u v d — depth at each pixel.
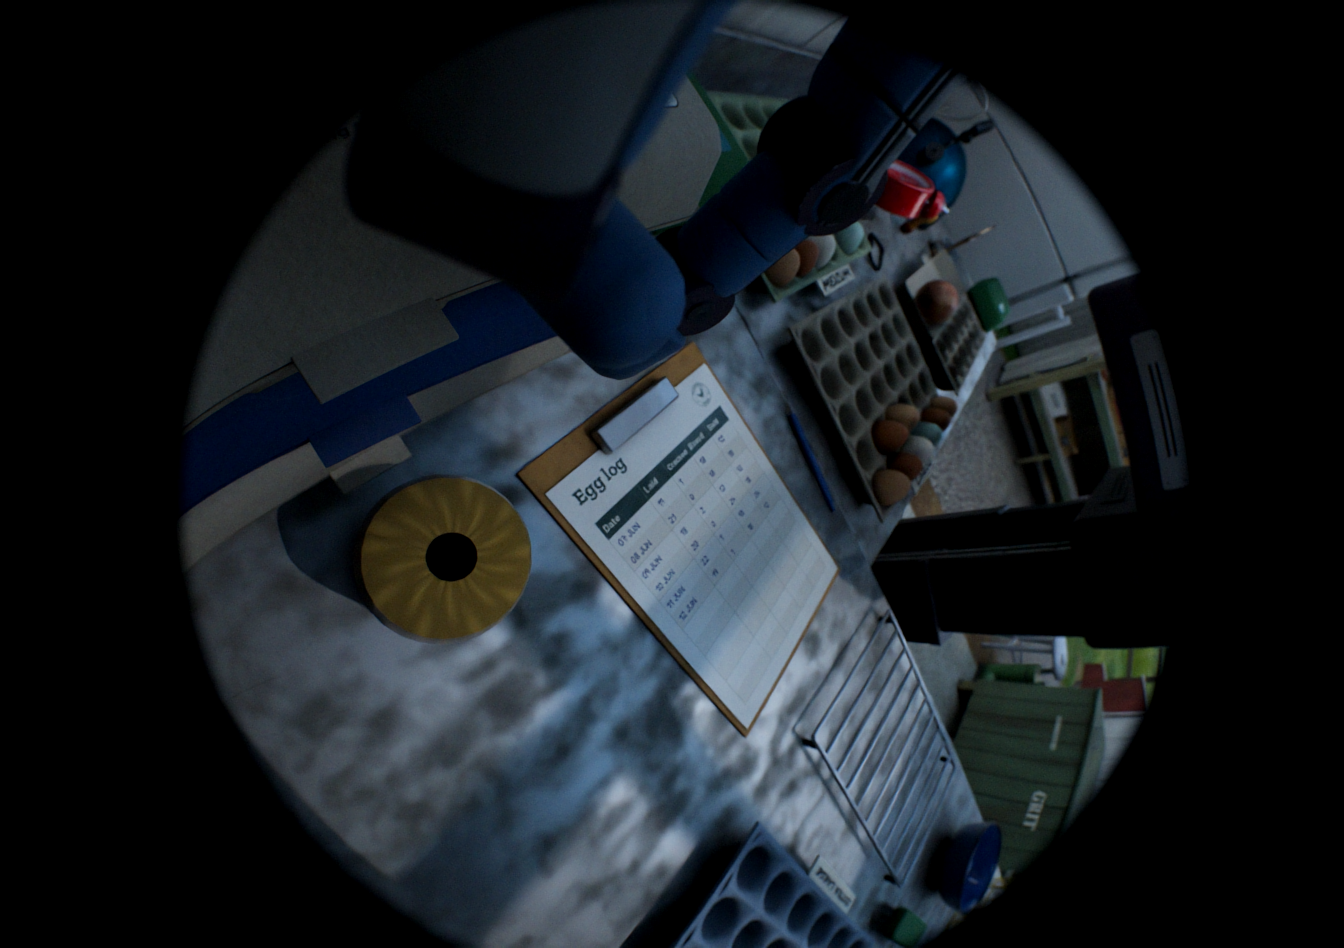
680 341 0.098
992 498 3.296
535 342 0.212
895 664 0.516
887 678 0.503
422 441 0.270
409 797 0.233
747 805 0.377
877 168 0.066
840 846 0.442
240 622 0.199
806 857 0.410
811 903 0.377
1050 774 1.734
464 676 0.264
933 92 0.052
